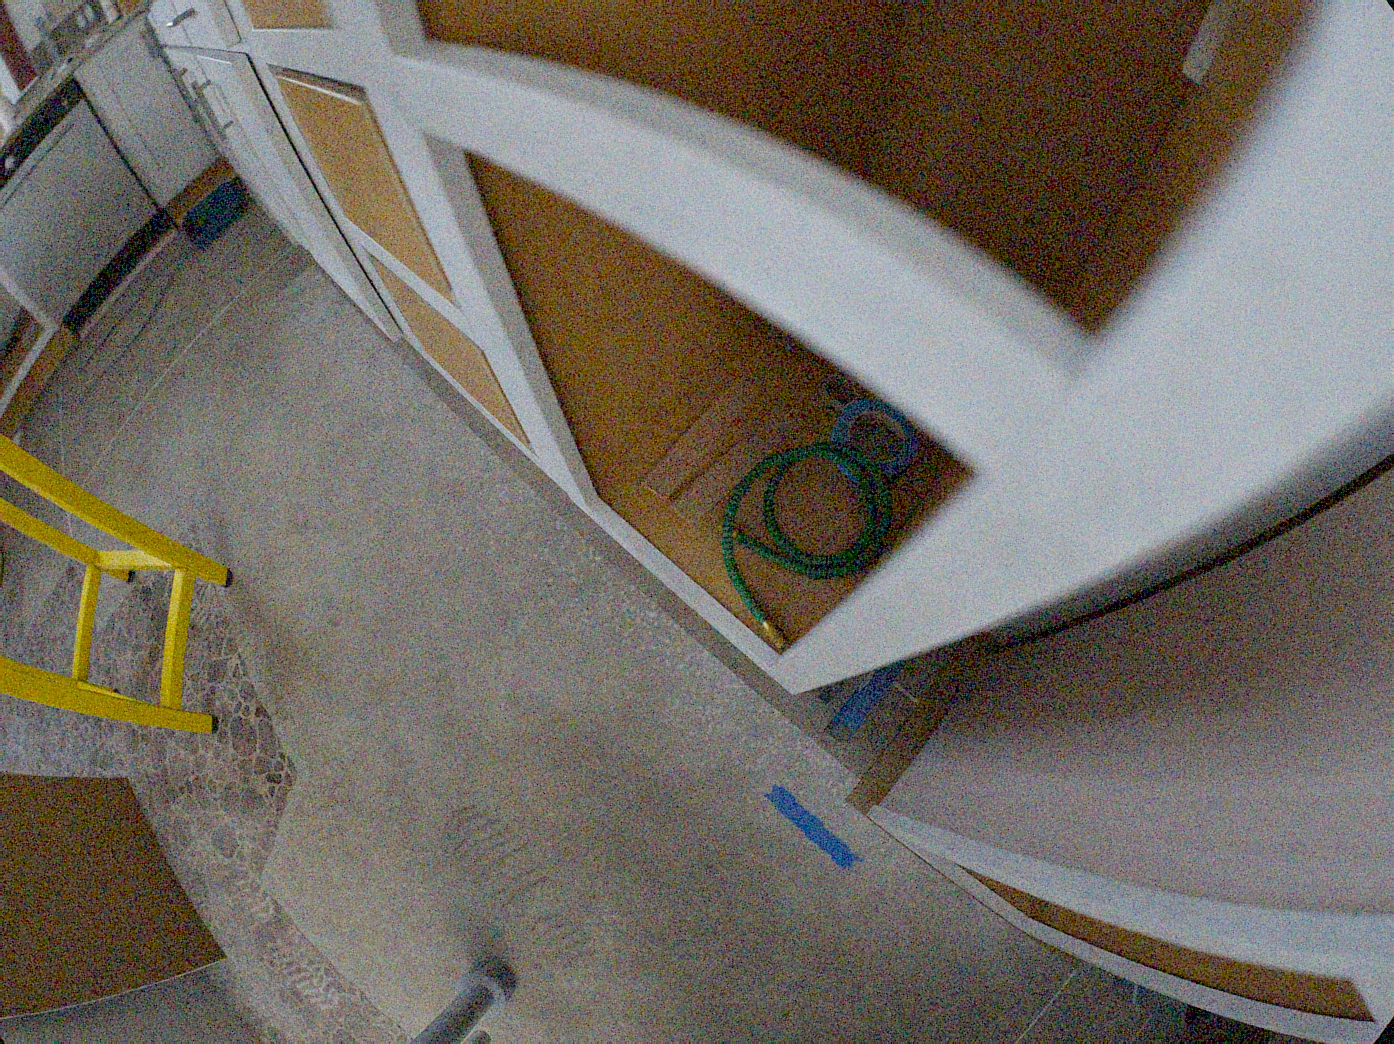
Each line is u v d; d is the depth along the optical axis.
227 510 0.900
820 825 0.710
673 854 0.700
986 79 0.455
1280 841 0.125
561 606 0.835
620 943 0.646
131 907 0.447
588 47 0.263
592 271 0.434
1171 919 0.157
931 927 0.639
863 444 0.721
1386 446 0.158
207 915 0.589
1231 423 0.069
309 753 0.736
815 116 0.502
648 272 0.495
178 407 1.008
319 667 0.792
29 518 0.526
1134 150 0.385
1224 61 0.143
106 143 0.792
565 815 0.720
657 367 0.638
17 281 0.736
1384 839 0.058
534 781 0.738
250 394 1.006
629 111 0.134
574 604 0.836
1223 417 0.070
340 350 1.035
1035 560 0.147
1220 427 0.072
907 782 0.690
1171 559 0.418
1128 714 0.347
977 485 0.151
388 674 0.792
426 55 0.167
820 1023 0.585
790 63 0.405
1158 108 0.323
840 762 0.745
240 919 0.600
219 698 0.758
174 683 0.645
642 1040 0.579
